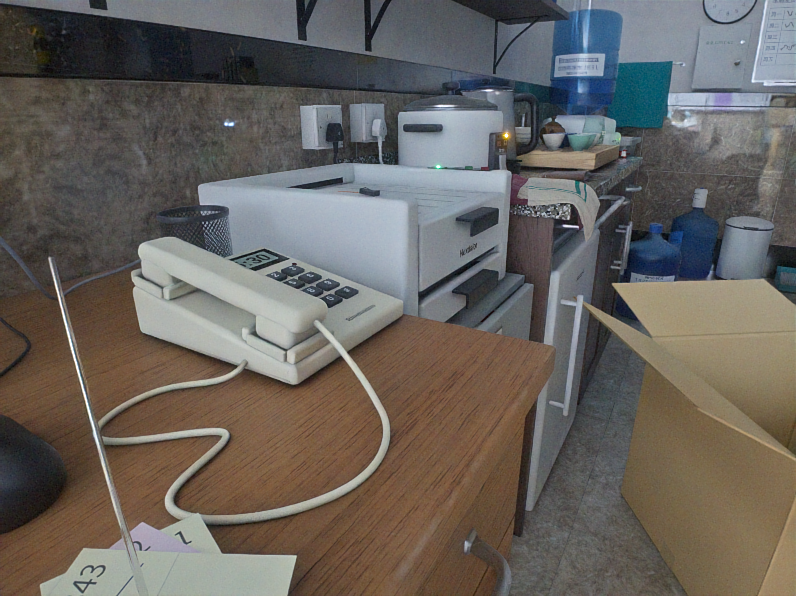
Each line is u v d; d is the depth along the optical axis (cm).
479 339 46.7
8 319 52.5
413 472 29.4
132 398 36.4
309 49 97.1
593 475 136.8
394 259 57.9
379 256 58.9
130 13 69.0
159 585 20.3
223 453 31.1
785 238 288.1
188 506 26.8
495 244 82.9
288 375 37.7
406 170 91.3
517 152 134.3
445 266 66.9
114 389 38.6
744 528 83.6
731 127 285.9
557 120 201.0
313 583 22.3
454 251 68.7
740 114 281.6
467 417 34.7
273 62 89.8
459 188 86.9
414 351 44.5
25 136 59.0
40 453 26.4
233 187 68.8
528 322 94.9
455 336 47.4
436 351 44.4
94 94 65.1
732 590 86.4
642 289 129.9
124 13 68.3
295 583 22.2
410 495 27.5
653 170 314.7
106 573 20.8
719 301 125.3
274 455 30.9
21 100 57.9
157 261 43.5
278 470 29.6
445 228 64.9
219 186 69.8
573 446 149.1
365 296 50.1
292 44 93.1
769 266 296.4
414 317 51.9
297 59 94.8
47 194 62.3
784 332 115.0
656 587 102.8
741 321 118.1
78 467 29.8
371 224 58.1
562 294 103.7
